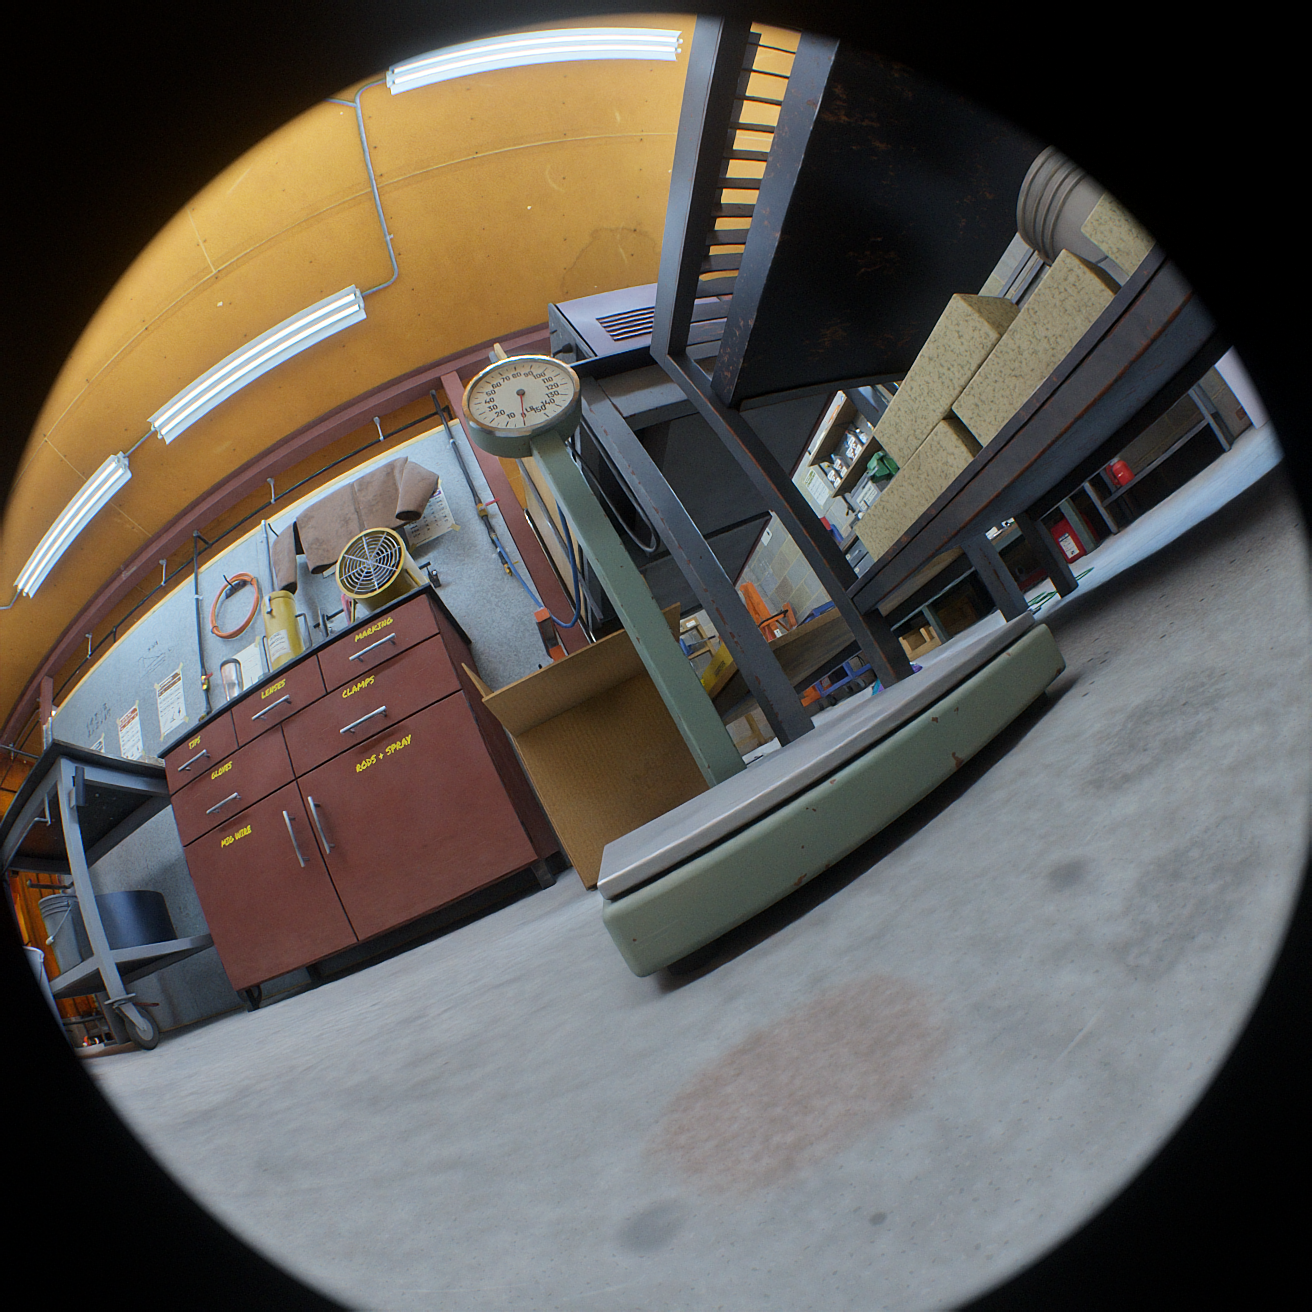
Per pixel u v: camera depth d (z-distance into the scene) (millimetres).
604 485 1312
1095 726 179
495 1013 279
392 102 626
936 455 435
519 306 2075
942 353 352
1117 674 211
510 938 599
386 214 1188
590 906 568
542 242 1738
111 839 1127
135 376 960
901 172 311
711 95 274
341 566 1309
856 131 249
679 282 600
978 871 148
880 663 656
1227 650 112
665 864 216
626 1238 61
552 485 639
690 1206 67
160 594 2124
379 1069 227
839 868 247
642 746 742
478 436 651
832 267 476
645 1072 138
